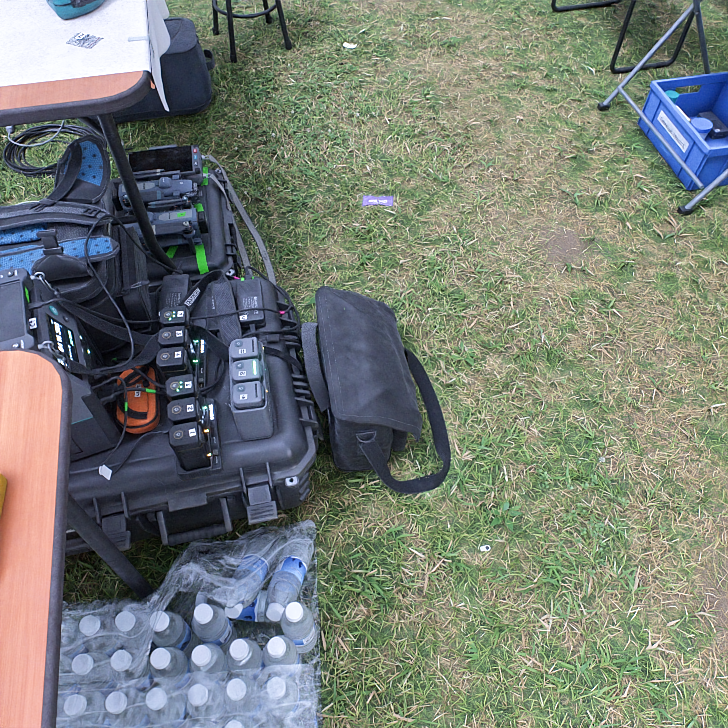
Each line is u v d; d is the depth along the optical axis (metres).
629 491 1.519
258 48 2.708
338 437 1.412
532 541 1.448
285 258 1.978
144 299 1.339
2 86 1.207
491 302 1.870
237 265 1.807
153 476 1.214
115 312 1.304
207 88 2.373
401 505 1.499
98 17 1.360
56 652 0.631
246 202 2.109
